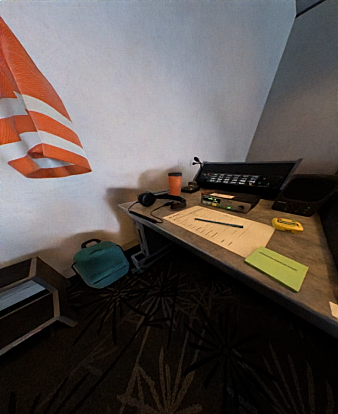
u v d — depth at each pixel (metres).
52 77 0.443
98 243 0.669
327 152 1.560
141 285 0.782
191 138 1.057
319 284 0.181
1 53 0.333
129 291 0.745
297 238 0.294
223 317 0.616
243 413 0.378
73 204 0.668
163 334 0.555
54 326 0.584
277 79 1.574
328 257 0.233
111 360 0.482
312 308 0.151
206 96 0.964
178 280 0.815
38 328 0.461
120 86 0.583
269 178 0.602
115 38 0.504
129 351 0.505
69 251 0.769
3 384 0.429
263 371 0.455
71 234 0.731
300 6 1.232
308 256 0.236
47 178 0.552
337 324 0.135
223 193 0.566
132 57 0.566
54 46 0.418
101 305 0.671
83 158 0.516
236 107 1.309
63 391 0.416
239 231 0.324
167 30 0.610
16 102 0.391
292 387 0.422
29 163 0.415
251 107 1.529
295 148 1.735
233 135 1.534
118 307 0.661
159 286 0.775
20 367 0.466
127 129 0.685
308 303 0.156
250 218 0.405
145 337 0.546
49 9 0.384
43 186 0.555
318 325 0.148
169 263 0.956
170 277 0.837
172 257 1.019
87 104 0.534
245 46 1.010
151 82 0.663
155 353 0.499
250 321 0.600
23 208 0.542
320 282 0.184
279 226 0.328
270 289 0.175
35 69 0.364
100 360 0.482
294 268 0.200
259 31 1.043
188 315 0.625
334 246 0.242
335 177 0.333
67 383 0.431
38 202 0.567
